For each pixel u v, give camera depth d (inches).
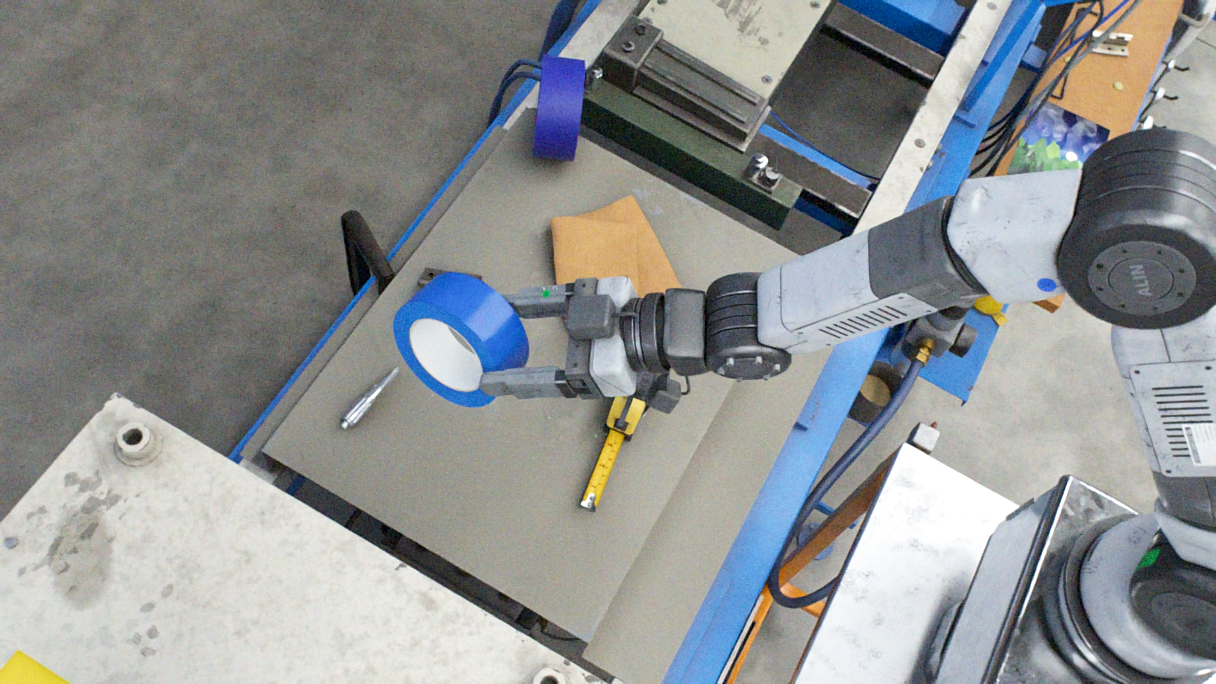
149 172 90.05
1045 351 96.12
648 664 46.10
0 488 77.59
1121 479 91.84
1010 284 29.80
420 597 34.52
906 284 31.11
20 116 90.41
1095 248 27.37
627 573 45.00
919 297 31.64
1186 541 34.11
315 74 96.68
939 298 31.64
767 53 57.55
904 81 106.96
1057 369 95.51
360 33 99.33
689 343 36.56
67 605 32.81
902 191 58.88
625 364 36.92
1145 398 30.70
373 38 99.32
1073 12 71.52
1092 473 91.66
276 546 34.51
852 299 32.40
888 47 63.96
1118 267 27.43
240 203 90.12
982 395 93.23
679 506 49.29
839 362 56.52
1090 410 94.25
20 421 79.80
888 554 51.17
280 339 85.60
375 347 47.46
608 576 44.76
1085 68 69.53
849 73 106.31
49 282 84.67
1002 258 29.28
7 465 78.34
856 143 102.76
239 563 34.11
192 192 89.87
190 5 97.76
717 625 49.72
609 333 36.86
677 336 36.57
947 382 71.69
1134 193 26.85
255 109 94.19
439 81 98.42
